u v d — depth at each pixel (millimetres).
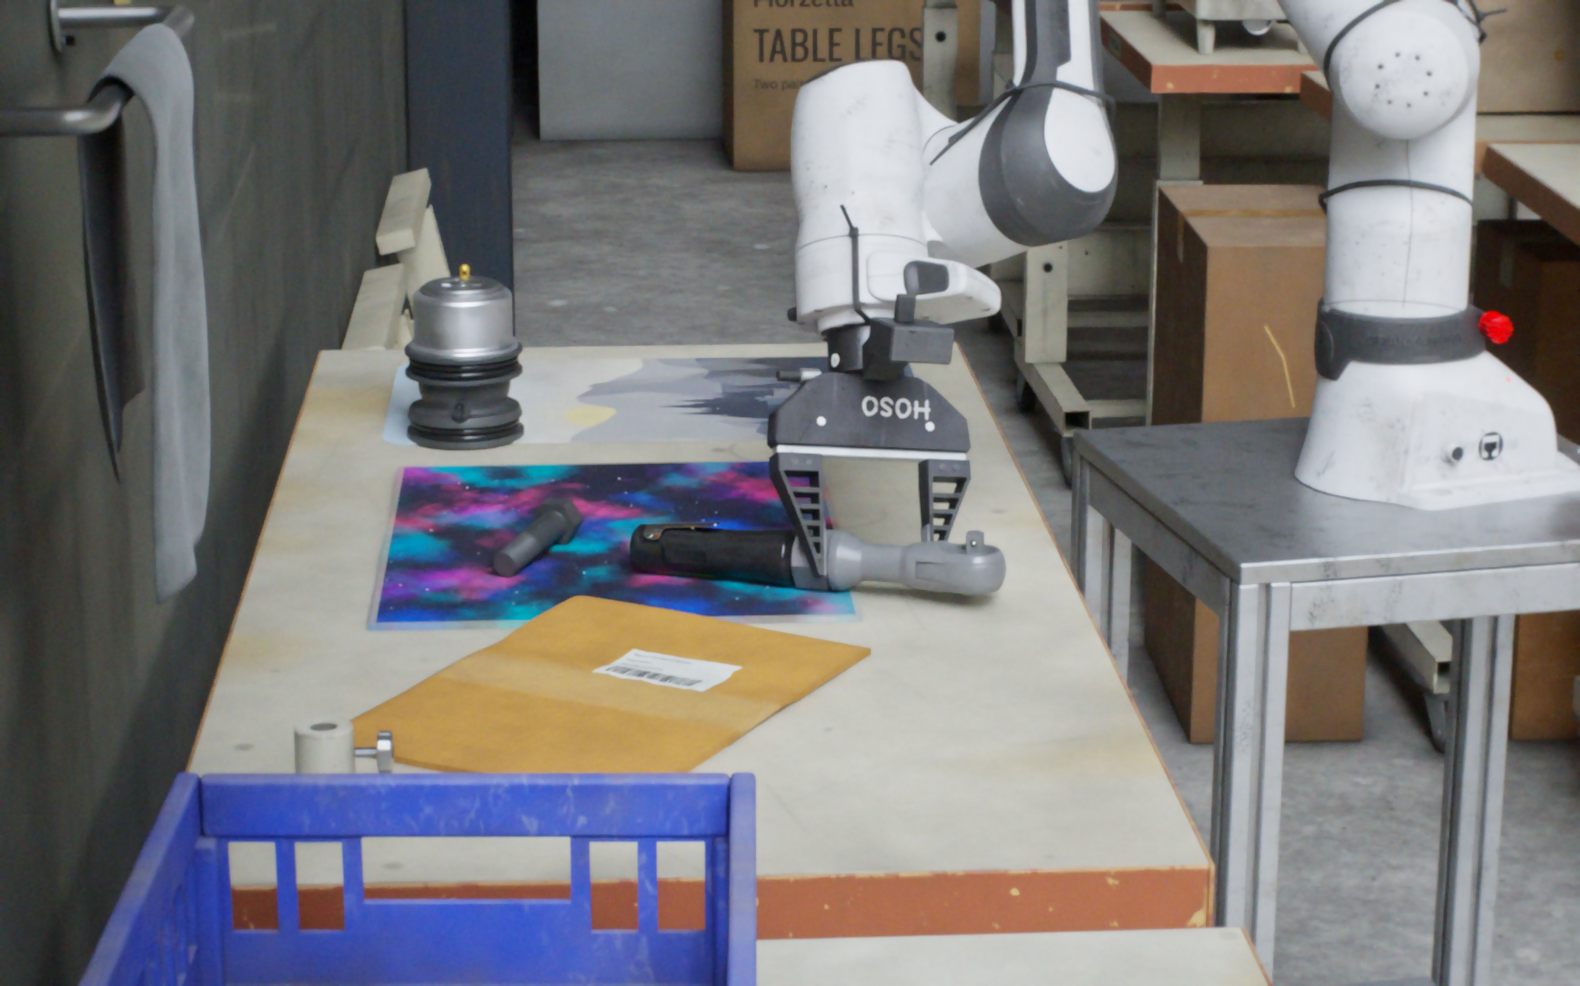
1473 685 2823
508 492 2387
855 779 1836
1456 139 2512
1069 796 1811
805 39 7981
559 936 1550
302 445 2529
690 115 8489
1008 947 1613
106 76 1355
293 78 2963
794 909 1708
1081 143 2152
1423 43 2364
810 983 1572
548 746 1875
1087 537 2704
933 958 1600
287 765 1856
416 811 1530
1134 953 1606
